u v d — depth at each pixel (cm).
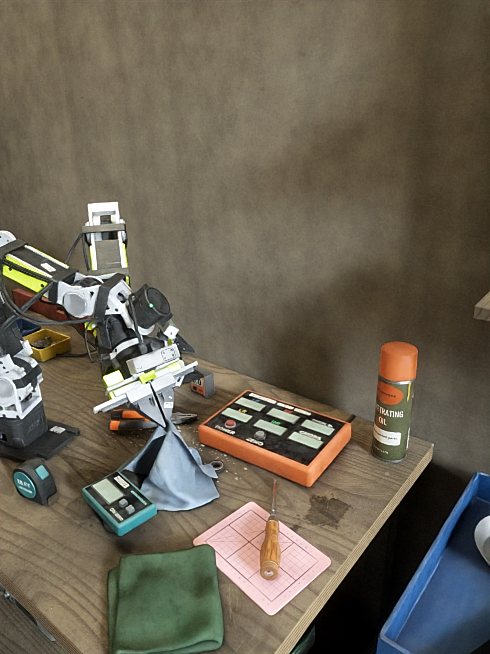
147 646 65.3
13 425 102.7
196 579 74.4
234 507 89.4
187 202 127.8
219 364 140.3
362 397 113.6
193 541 82.2
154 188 133.6
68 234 166.1
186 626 67.8
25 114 159.3
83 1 127.6
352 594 136.9
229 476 96.9
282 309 119.7
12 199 181.3
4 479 98.0
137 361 85.4
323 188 102.7
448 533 87.1
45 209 169.9
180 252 135.4
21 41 148.5
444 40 80.8
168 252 138.4
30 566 79.1
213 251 127.7
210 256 128.9
